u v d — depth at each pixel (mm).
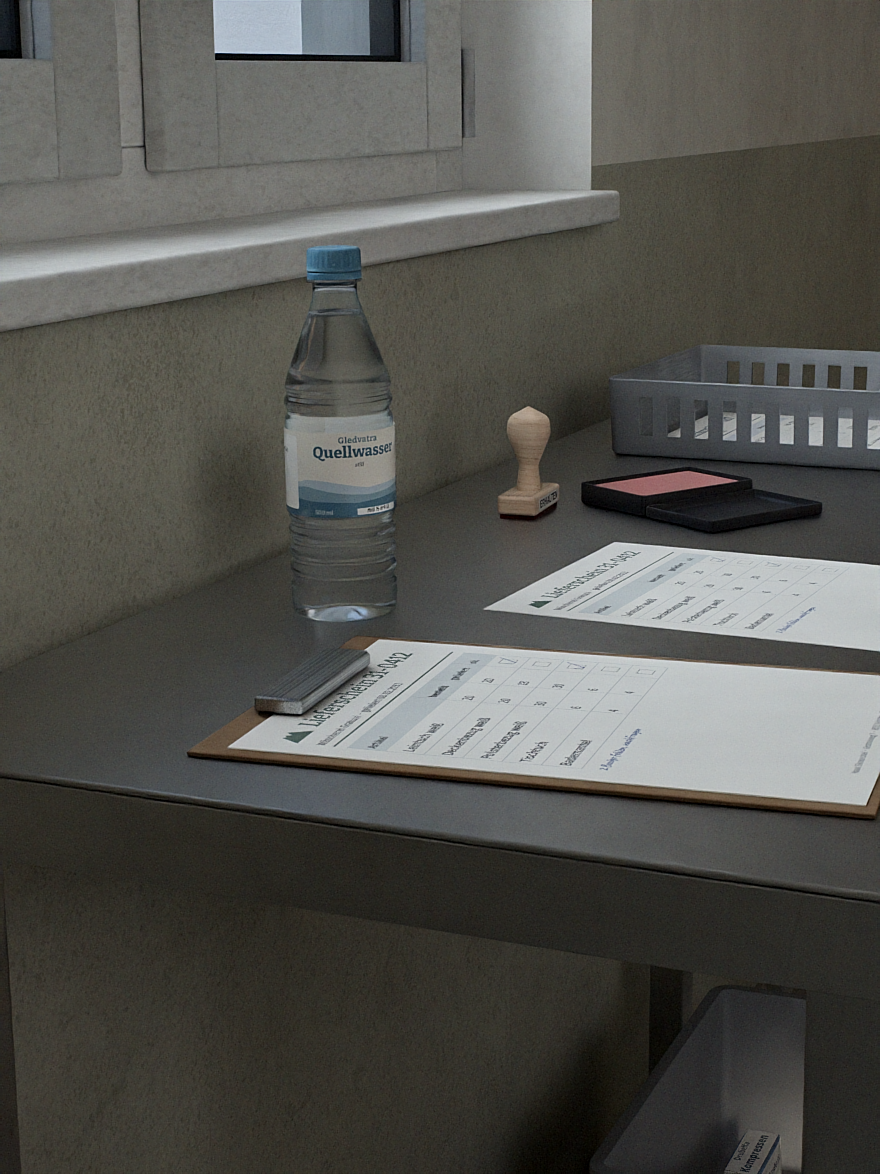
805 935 851
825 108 2758
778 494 1595
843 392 1726
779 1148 1920
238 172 1676
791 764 982
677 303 2276
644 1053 2396
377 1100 1747
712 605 1295
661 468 1756
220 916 1481
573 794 955
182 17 1545
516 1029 2023
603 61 2015
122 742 1039
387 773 984
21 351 1214
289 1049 1594
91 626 1303
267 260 1402
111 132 1475
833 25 2759
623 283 2117
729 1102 2094
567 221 1884
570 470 1752
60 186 1460
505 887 902
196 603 1316
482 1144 1969
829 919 845
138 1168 1409
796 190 2664
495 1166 2004
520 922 903
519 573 1387
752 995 2062
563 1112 2165
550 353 1955
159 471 1359
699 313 2348
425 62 1925
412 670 1146
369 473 1245
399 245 1580
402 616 1278
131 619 1279
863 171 2970
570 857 887
